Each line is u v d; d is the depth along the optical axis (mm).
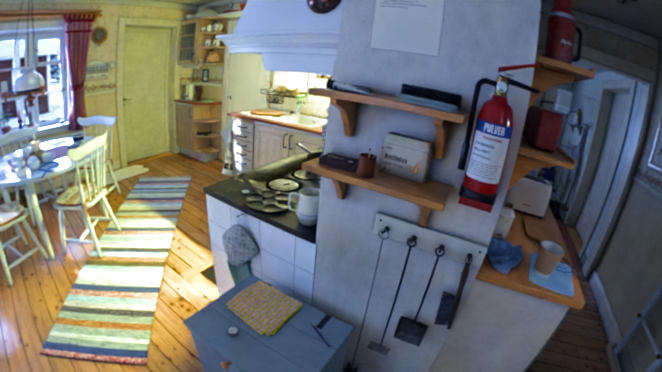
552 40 717
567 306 759
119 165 3438
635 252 1486
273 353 903
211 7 3632
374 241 1018
